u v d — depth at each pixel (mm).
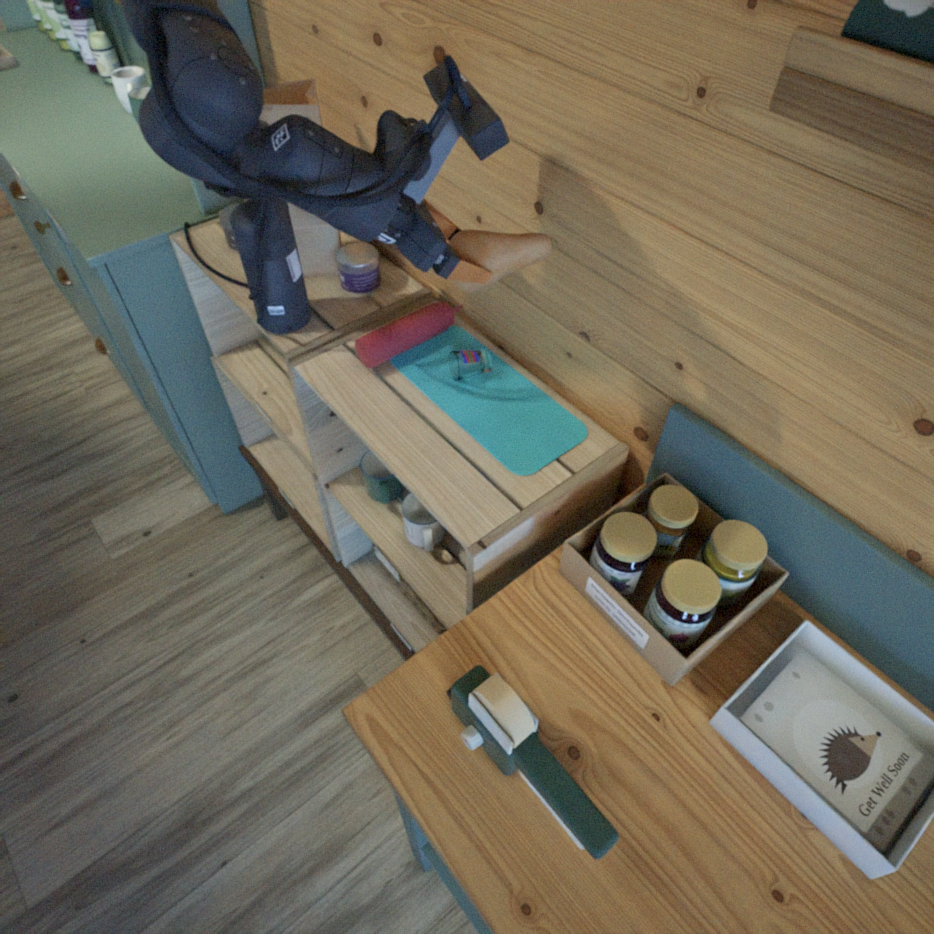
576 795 636
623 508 876
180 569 1906
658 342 844
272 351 1582
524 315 1042
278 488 1717
